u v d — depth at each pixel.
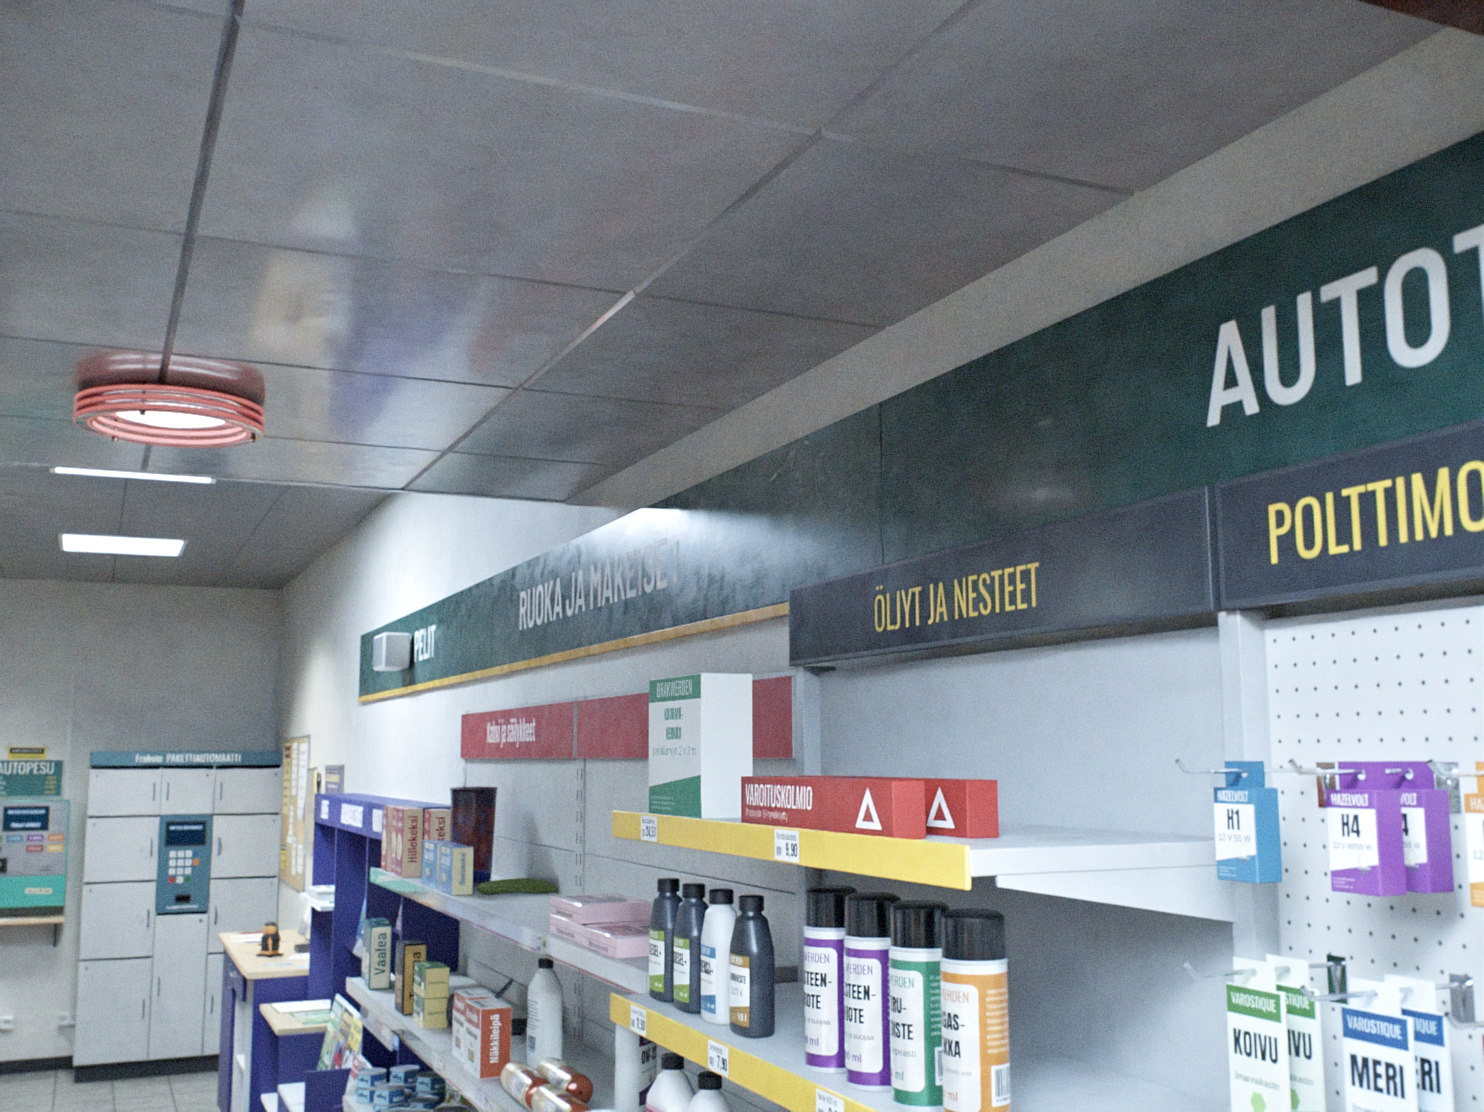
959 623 1.905
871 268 2.001
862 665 2.300
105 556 7.961
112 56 1.388
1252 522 1.430
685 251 1.935
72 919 8.851
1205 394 1.587
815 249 1.925
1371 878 1.188
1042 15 1.318
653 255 1.946
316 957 6.233
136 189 1.713
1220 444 1.562
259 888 8.844
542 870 3.733
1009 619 1.802
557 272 2.013
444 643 4.965
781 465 2.570
